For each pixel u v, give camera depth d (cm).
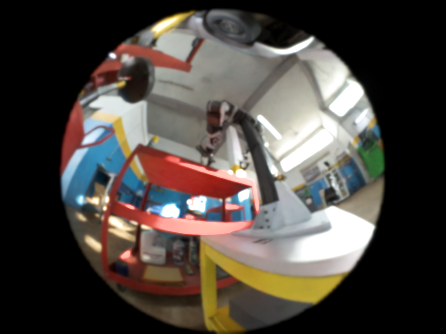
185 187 69.6
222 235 19.9
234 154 235.3
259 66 136.4
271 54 28.9
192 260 41.1
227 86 218.8
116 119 62.2
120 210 16.0
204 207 350.8
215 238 15.9
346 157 127.0
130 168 167.3
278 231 11.3
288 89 183.2
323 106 151.4
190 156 446.5
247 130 41.2
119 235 38.3
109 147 68.2
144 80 18.9
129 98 22.7
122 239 35.7
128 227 80.2
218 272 28.3
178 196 314.0
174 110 282.6
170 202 283.6
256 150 31.8
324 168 239.4
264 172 25.8
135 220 18.7
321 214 9.4
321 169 267.3
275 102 249.3
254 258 5.5
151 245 30.1
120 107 70.5
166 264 28.4
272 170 25.1
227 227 38.7
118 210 15.4
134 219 18.6
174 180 58.6
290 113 273.9
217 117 36.3
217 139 50.4
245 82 200.4
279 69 113.7
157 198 260.7
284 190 18.0
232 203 179.1
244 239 13.8
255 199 60.3
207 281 9.9
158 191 275.4
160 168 45.1
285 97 217.6
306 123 290.1
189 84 200.4
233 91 235.3
